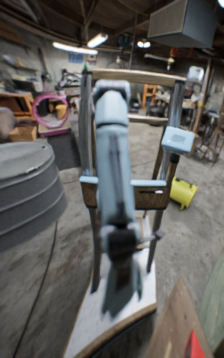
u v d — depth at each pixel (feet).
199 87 19.001
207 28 3.610
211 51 6.455
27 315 3.306
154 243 3.004
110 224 0.835
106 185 0.878
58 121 10.618
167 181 2.247
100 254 2.781
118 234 0.798
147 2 4.918
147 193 2.275
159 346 1.586
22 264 3.793
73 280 3.534
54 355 3.051
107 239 0.763
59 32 12.402
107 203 0.848
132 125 14.534
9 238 3.832
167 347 1.592
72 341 2.794
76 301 3.341
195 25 3.325
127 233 0.817
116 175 0.912
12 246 4.007
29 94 10.957
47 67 12.660
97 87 1.143
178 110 2.112
